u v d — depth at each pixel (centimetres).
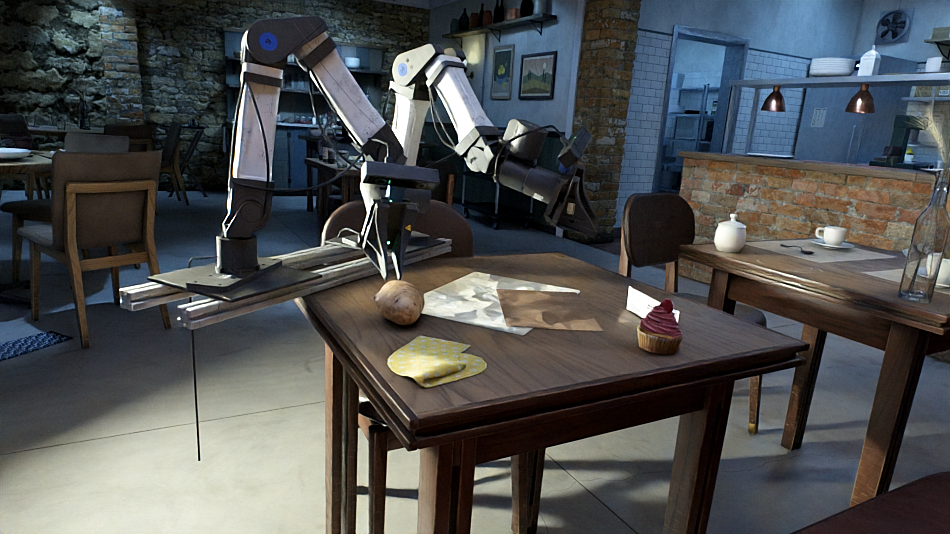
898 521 100.4
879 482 139.0
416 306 90.8
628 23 530.9
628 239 211.0
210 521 158.2
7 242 435.7
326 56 96.8
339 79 98.8
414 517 165.1
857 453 215.2
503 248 528.5
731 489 188.0
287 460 188.0
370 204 99.5
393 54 827.6
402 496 173.9
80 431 196.6
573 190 107.6
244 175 95.7
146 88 701.3
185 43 708.6
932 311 122.0
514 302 108.6
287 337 289.3
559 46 585.1
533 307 106.3
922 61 664.2
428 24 842.3
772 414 241.5
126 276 371.5
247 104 93.9
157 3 685.7
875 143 664.9
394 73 122.4
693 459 104.2
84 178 249.9
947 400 266.4
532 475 157.0
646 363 84.6
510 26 648.2
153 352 262.0
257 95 94.0
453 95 115.9
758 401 220.6
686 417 105.0
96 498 164.3
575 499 177.8
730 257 163.8
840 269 157.5
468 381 74.9
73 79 666.8
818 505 182.7
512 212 641.5
